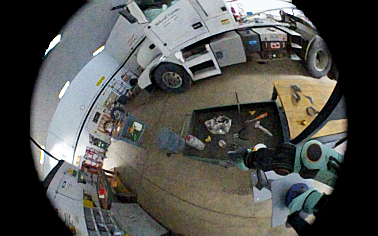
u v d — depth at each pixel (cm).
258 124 47.9
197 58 151.2
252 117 57.8
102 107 538.2
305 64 57.6
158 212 130.1
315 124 11.4
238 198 87.9
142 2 59.9
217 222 80.4
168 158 184.3
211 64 174.1
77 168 165.6
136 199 174.0
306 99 27.8
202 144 66.2
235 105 64.4
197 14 81.3
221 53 131.3
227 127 62.7
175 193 138.0
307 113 26.1
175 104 259.3
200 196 115.9
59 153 181.3
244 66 185.5
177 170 159.9
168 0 108.2
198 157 61.4
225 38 108.0
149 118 309.3
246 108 63.1
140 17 82.8
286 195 21.4
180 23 101.2
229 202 90.9
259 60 165.8
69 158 256.7
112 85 571.0
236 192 94.0
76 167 164.7
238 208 79.6
